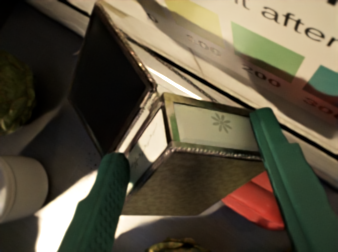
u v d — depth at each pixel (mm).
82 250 111
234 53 161
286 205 93
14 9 510
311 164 271
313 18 87
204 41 173
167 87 400
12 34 504
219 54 179
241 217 375
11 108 413
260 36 120
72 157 446
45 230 442
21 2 509
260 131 130
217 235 379
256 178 342
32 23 497
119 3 207
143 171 152
